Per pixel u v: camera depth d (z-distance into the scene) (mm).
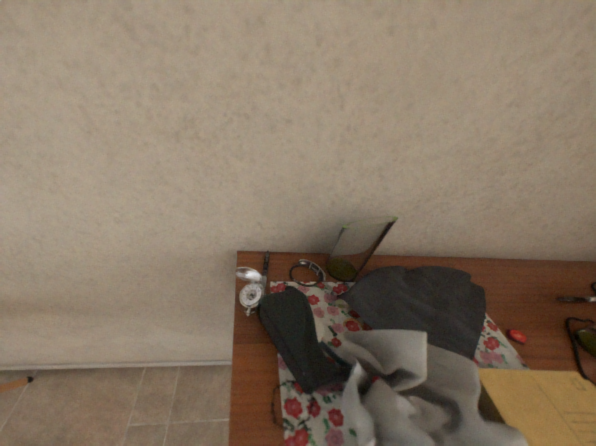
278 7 191
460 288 406
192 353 926
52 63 212
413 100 250
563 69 234
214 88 233
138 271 472
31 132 257
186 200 339
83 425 856
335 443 243
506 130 281
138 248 417
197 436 866
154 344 821
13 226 362
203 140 273
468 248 464
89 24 193
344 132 273
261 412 257
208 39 204
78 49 205
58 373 965
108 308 591
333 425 254
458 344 330
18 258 422
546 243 464
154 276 488
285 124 263
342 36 207
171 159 289
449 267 430
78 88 227
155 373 1001
